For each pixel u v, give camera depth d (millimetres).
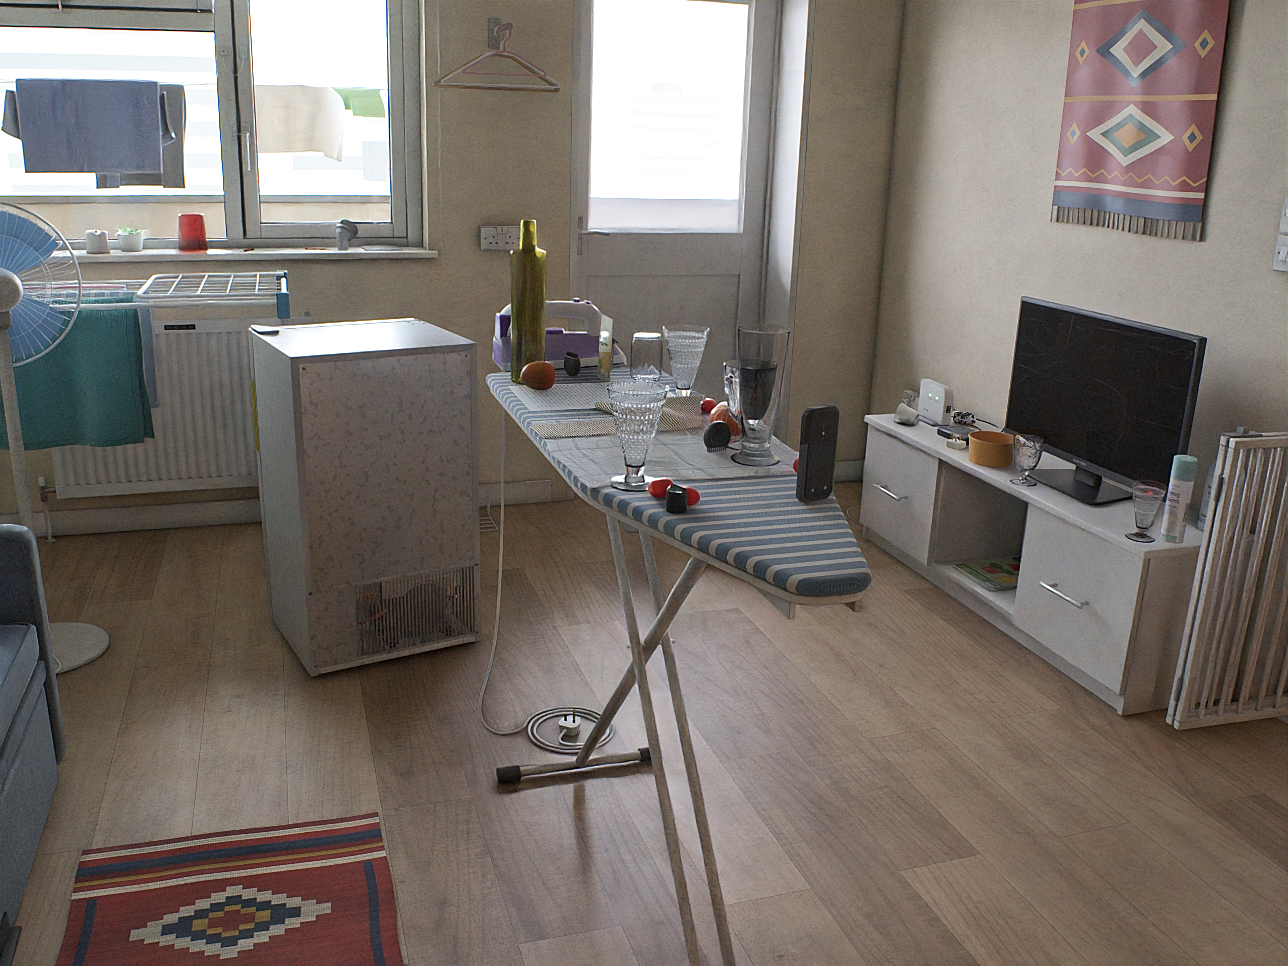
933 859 2193
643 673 1878
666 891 2078
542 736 2615
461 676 2894
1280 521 2504
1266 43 2634
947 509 3540
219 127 3725
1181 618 2747
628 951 1916
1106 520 2843
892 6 4163
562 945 1926
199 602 3290
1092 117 3220
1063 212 3390
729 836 2253
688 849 2207
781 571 1250
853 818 2325
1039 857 2204
